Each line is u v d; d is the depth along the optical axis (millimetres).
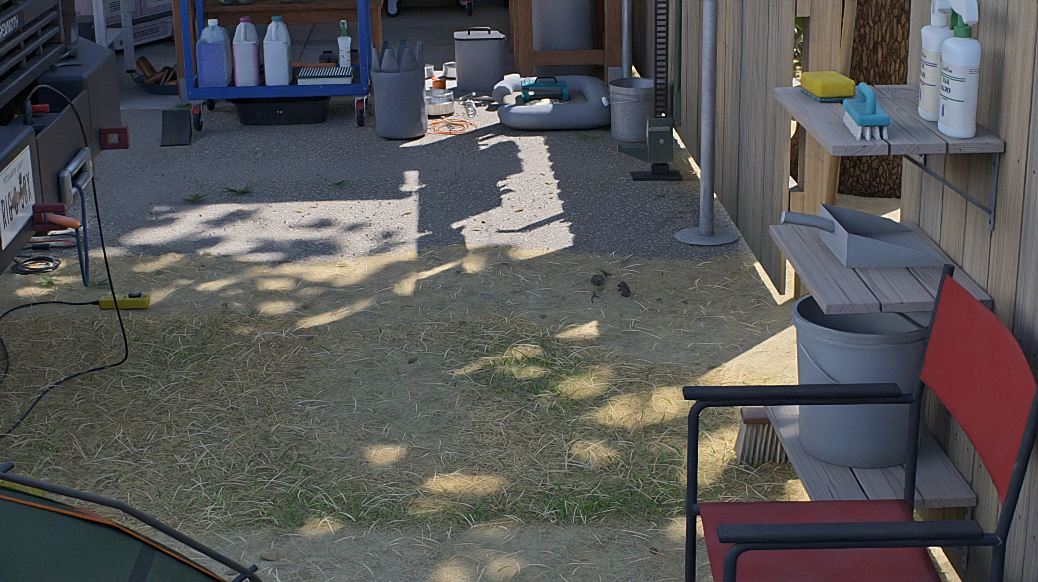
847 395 2943
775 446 3848
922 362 2940
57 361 4551
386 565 3381
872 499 3081
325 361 4529
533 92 7691
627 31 7778
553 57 7995
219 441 4002
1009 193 2867
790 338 4636
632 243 5558
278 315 4899
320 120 7407
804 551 2858
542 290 5078
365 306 4970
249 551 3450
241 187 6345
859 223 3359
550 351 4567
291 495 3714
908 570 2790
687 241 5541
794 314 3221
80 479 3806
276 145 7020
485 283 5151
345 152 6880
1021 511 2854
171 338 4697
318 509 3640
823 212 3309
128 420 4142
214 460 3897
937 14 2999
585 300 4983
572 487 3703
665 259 5372
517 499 3669
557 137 7073
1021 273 2820
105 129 4417
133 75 8601
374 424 4096
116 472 3840
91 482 3788
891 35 5980
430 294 5063
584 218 5862
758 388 2963
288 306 4974
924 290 3014
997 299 2948
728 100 5677
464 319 4835
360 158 6770
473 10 10547
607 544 3464
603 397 4239
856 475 3184
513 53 9030
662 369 4418
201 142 7089
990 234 2976
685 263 5327
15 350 4639
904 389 3160
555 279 5181
